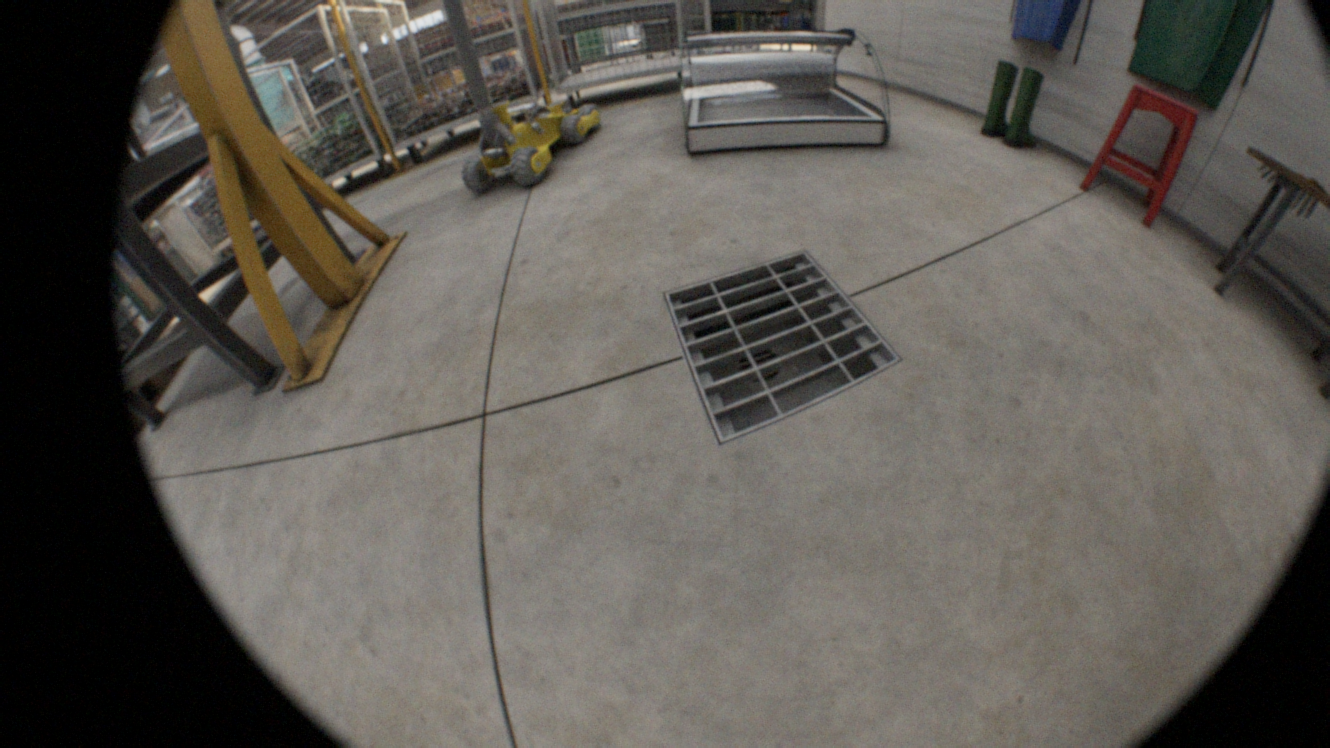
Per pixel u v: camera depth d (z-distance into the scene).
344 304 0.554
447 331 0.515
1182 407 0.277
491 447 0.355
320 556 0.167
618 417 0.403
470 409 0.396
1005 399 0.378
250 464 0.208
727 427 0.416
